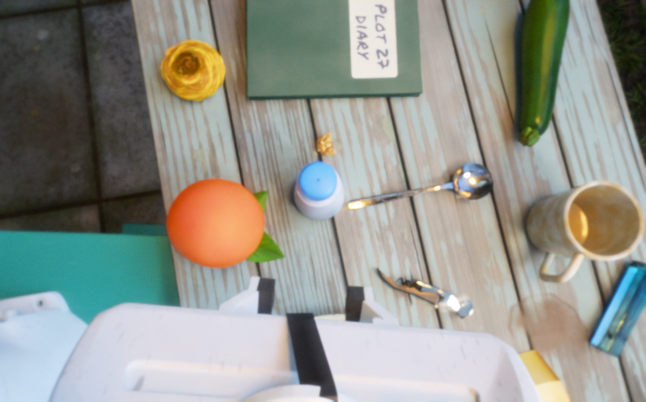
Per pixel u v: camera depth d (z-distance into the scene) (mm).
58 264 553
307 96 547
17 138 1250
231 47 557
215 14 562
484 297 521
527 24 530
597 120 551
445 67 557
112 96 1272
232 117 546
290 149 541
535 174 541
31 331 471
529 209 535
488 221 533
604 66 560
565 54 561
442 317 518
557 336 516
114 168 1246
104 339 186
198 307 516
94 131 1261
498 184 539
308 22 542
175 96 548
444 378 187
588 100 554
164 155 538
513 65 559
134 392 163
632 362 514
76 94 1271
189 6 563
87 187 1238
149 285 552
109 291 550
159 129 542
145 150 1254
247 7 544
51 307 537
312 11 544
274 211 531
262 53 537
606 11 1328
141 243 558
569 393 509
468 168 532
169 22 560
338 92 532
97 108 1267
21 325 467
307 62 536
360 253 526
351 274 523
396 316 517
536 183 540
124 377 169
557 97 554
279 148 541
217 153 539
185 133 542
